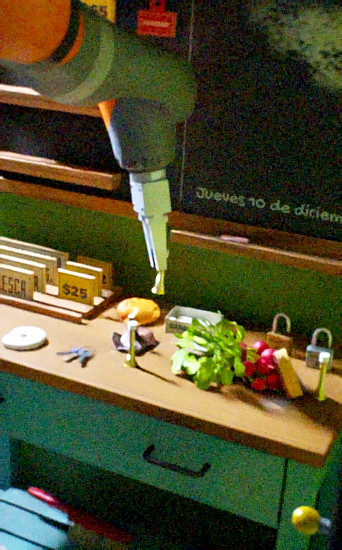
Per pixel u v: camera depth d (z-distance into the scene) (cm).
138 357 139.2
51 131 159.3
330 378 135.9
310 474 117.9
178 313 154.0
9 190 167.6
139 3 142.2
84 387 130.3
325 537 158.8
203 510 177.0
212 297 158.2
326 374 137.2
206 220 149.4
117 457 133.1
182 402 125.8
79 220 166.3
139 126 121.2
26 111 160.3
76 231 167.6
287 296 150.9
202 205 149.8
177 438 126.2
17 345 138.9
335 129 134.1
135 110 119.7
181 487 129.1
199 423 122.3
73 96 106.3
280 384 130.1
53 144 160.1
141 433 129.1
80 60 99.7
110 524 175.1
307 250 142.5
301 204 141.1
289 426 120.9
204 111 143.5
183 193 150.7
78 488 192.0
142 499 184.0
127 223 161.4
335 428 121.1
